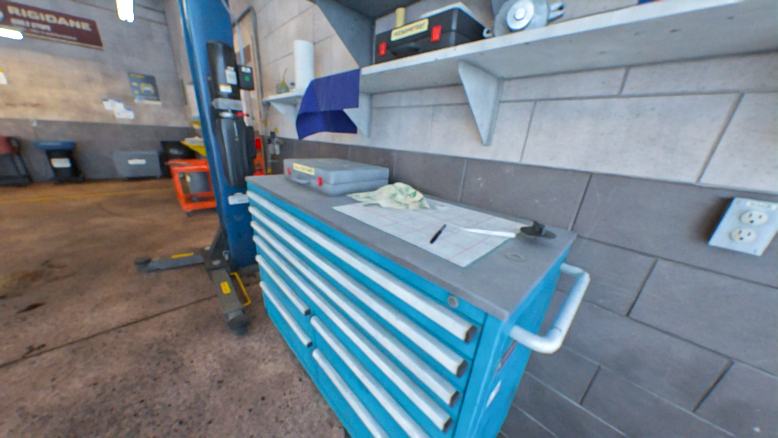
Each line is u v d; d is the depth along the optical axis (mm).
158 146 5981
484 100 795
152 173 5599
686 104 554
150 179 5721
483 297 395
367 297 618
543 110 755
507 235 645
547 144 765
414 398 559
